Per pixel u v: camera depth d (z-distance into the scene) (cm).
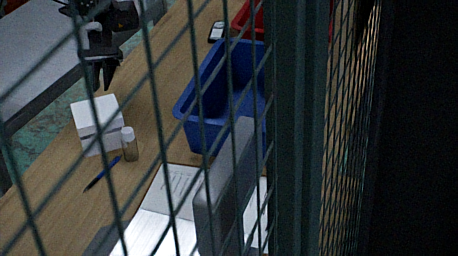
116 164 146.1
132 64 180.2
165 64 179.4
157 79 173.4
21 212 135.1
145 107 163.3
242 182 83.0
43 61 22.2
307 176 64.7
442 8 99.0
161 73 175.7
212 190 76.5
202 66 155.1
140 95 167.7
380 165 121.1
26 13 211.8
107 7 155.1
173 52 184.3
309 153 62.9
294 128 57.6
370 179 110.3
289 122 57.4
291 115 56.9
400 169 120.0
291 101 56.0
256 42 163.0
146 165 145.3
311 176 64.6
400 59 106.6
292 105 56.2
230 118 43.5
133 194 31.2
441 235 126.1
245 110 159.6
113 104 149.9
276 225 63.2
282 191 62.8
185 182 139.5
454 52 102.6
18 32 201.7
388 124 115.0
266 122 58.3
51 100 178.9
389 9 91.1
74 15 23.0
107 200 136.8
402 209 125.6
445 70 105.0
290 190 62.3
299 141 60.1
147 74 30.4
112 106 149.3
